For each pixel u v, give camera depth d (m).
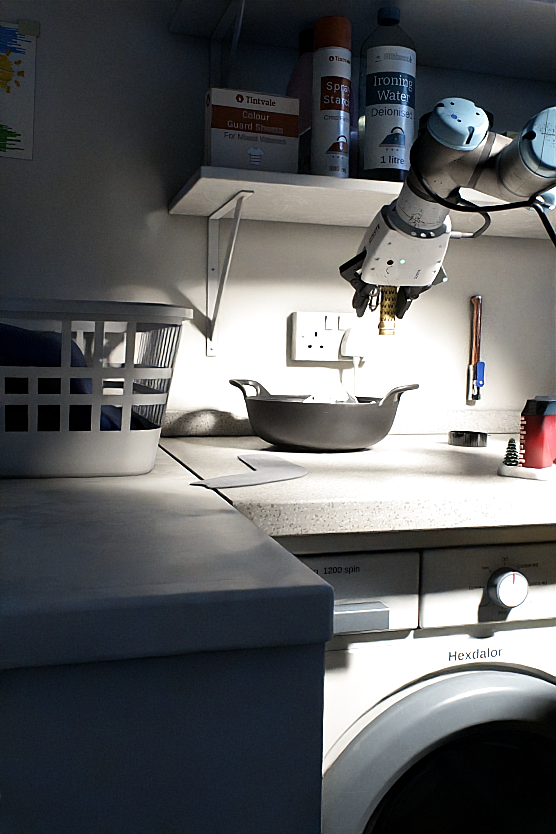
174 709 0.506
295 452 1.214
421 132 0.917
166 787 0.509
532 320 1.602
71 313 0.879
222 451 1.209
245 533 0.655
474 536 0.943
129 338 0.904
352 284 1.060
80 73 1.331
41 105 1.319
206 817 0.518
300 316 1.437
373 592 0.911
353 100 1.334
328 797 0.886
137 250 1.379
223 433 1.433
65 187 1.339
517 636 0.977
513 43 1.380
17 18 1.298
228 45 1.395
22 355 0.898
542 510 0.895
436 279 1.074
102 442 0.923
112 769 0.498
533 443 0.986
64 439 0.910
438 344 1.549
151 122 1.369
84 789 0.495
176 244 1.397
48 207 1.334
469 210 0.871
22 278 1.331
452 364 1.561
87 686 0.490
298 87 1.295
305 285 1.467
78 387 0.915
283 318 1.460
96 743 0.494
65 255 1.347
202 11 1.275
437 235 0.971
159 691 0.503
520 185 0.829
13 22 1.297
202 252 1.410
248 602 0.495
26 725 0.482
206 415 1.422
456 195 0.917
